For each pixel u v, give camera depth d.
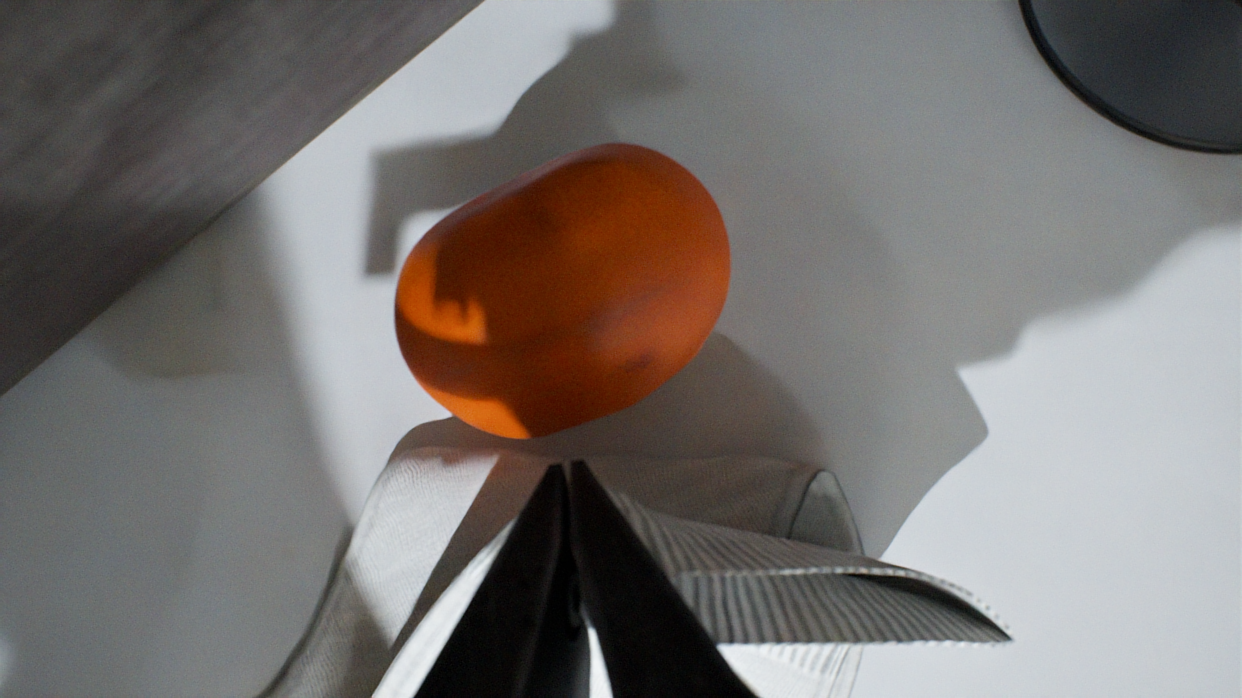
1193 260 0.155
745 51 0.171
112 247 0.156
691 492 0.147
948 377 0.157
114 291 0.166
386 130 0.177
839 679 0.148
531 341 0.117
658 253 0.118
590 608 0.078
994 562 0.150
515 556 0.086
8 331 0.155
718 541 0.107
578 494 0.094
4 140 0.125
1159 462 0.150
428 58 0.179
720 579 0.112
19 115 0.123
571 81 0.174
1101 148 0.160
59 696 0.165
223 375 0.172
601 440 0.162
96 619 0.167
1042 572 0.149
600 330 0.117
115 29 0.123
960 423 0.155
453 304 0.118
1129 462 0.151
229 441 0.170
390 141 0.177
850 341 0.160
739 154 0.168
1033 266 0.158
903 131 0.165
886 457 0.155
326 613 0.160
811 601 0.116
